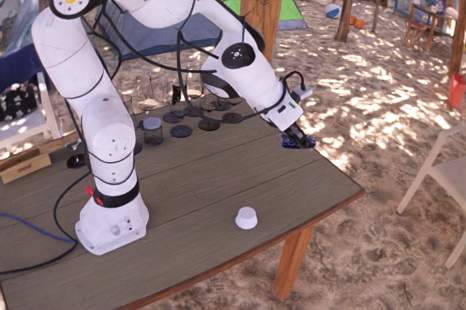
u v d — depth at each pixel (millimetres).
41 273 768
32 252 816
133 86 3185
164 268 840
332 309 1536
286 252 1365
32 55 2003
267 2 1705
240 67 660
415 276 1676
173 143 1254
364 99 3265
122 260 845
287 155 1238
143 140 1259
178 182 1095
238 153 1230
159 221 963
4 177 1000
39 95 2282
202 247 903
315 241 1882
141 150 1211
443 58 4895
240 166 1175
